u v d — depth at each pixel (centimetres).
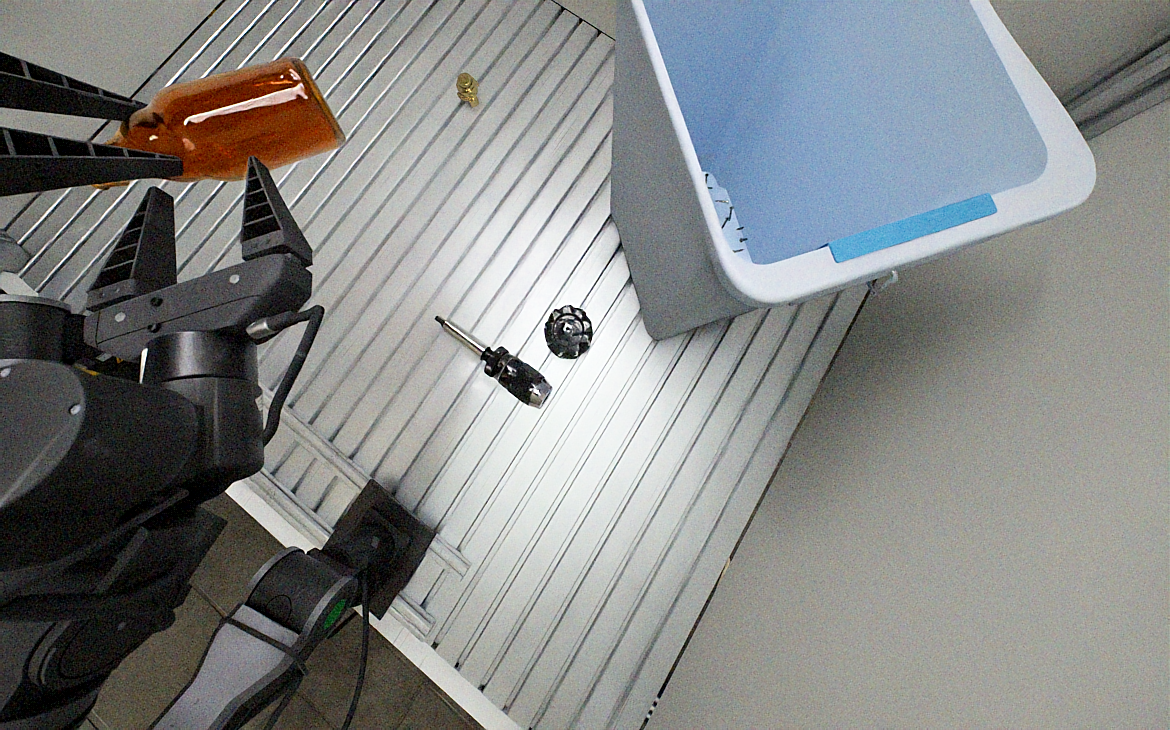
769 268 21.7
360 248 57.8
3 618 13.2
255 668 30.2
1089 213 31.3
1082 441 23.2
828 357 54.9
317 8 65.3
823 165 39.1
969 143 26.7
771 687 33.5
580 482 51.9
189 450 17.6
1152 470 19.8
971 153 26.7
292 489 51.9
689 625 48.9
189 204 59.0
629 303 56.3
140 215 25.5
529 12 65.2
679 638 48.6
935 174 29.3
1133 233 27.3
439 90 62.5
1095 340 25.6
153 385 19.3
